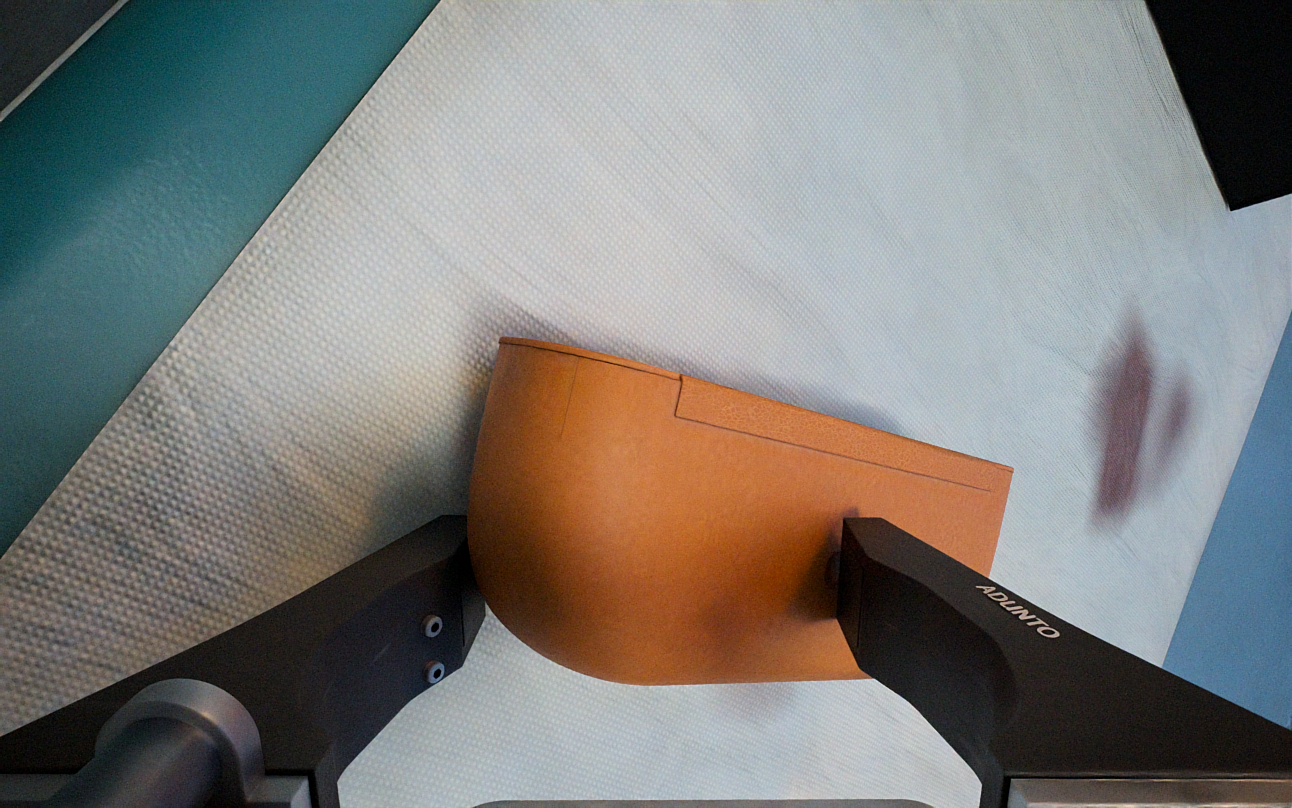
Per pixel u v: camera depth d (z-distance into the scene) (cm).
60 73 13.0
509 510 13.1
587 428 12.7
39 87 13.5
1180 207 35.6
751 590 14.9
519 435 13.1
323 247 14.4
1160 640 39.6
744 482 14.4
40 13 47.7
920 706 13.2
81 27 54.6
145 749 7.2
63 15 50.7
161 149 13.1
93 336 12.8
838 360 23.2
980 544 19.4
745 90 19.8
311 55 14.2
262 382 14.0
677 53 18.5
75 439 12.8
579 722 19.0
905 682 13.5
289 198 14.0
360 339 15.0
